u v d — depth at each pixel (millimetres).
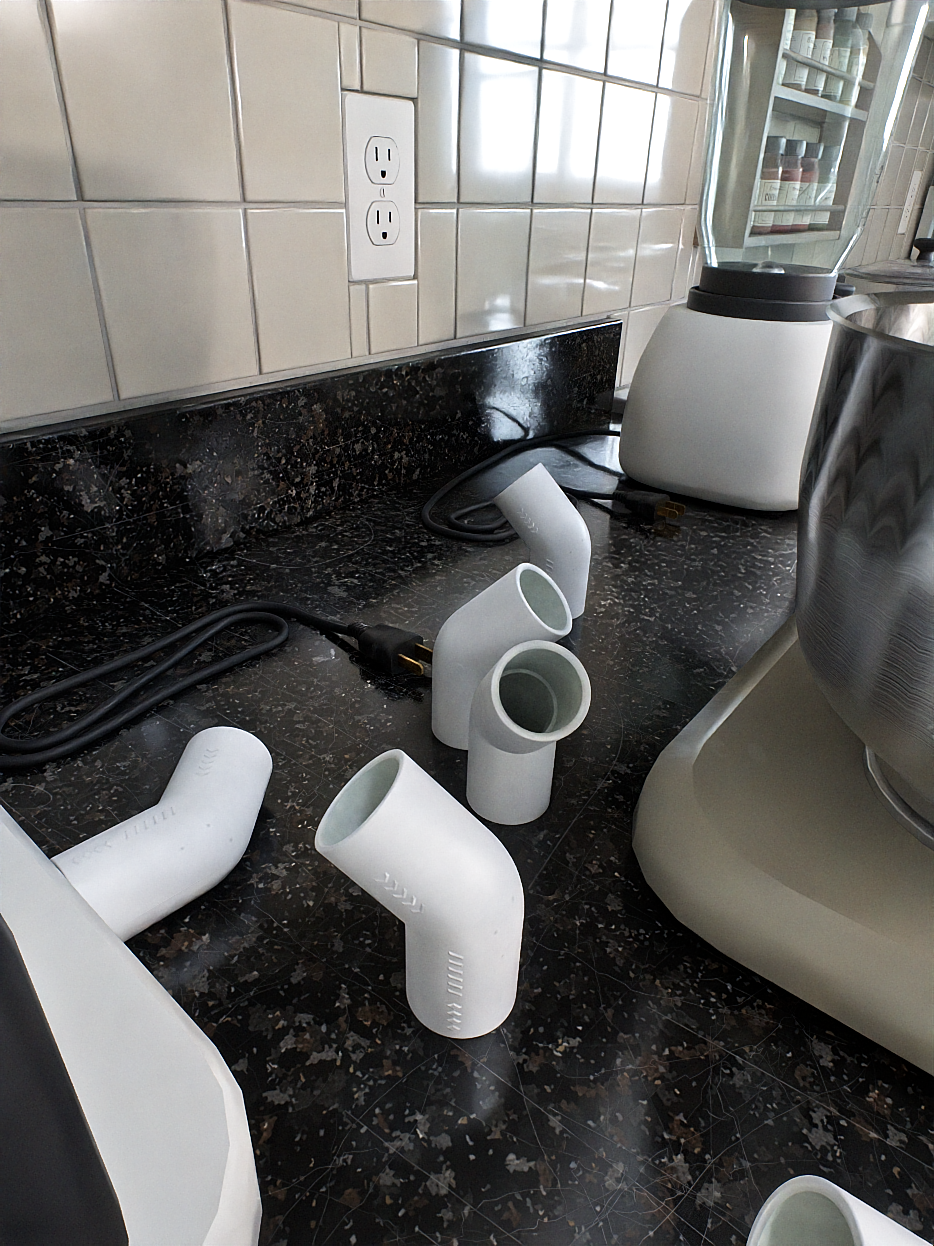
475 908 209
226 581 491
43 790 321
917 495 188
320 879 284
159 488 477
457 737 349
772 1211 169
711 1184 200
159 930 263
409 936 225
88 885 238
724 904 243
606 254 808
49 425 429
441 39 556
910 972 218
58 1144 93
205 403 483
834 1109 218
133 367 457
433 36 548
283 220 502
